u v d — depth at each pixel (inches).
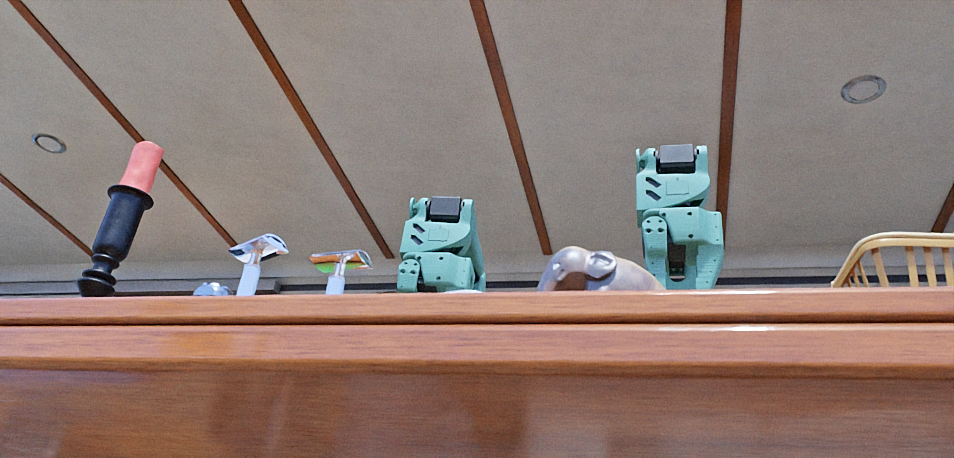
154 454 27.06
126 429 24.77
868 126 90.73
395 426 21.83
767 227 109.91
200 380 20.23
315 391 20.07
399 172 107.53
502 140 99.49
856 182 99.57
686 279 32.94
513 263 123.18
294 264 131.68
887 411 17.47
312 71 92.19
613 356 17.35
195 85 96.39
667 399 18.16
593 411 19.30
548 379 17.85
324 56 89.88
